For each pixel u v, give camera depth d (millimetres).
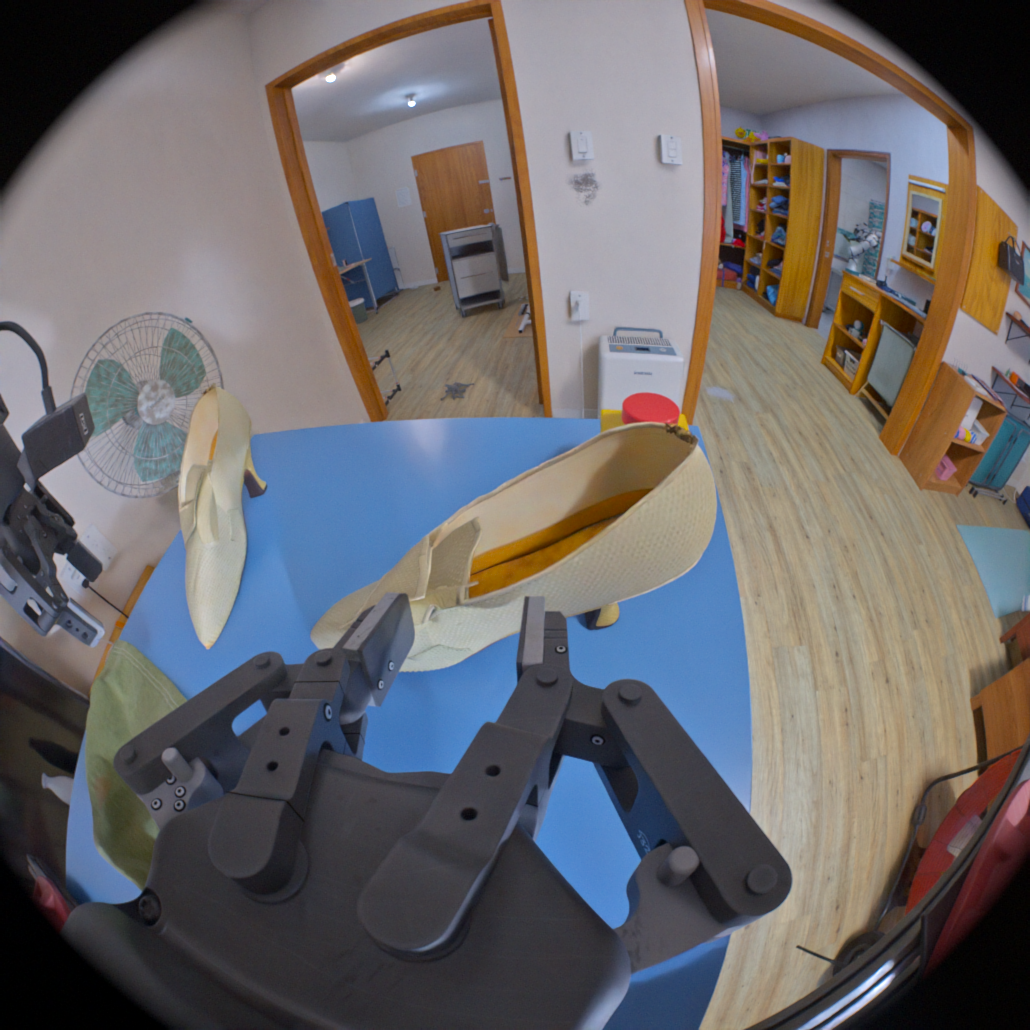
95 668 516
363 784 51
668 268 1143
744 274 3378
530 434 351
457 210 3806
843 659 858
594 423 352
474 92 2117
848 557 1094
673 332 1354
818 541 1170
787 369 2090
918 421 1180
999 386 690
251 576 277
